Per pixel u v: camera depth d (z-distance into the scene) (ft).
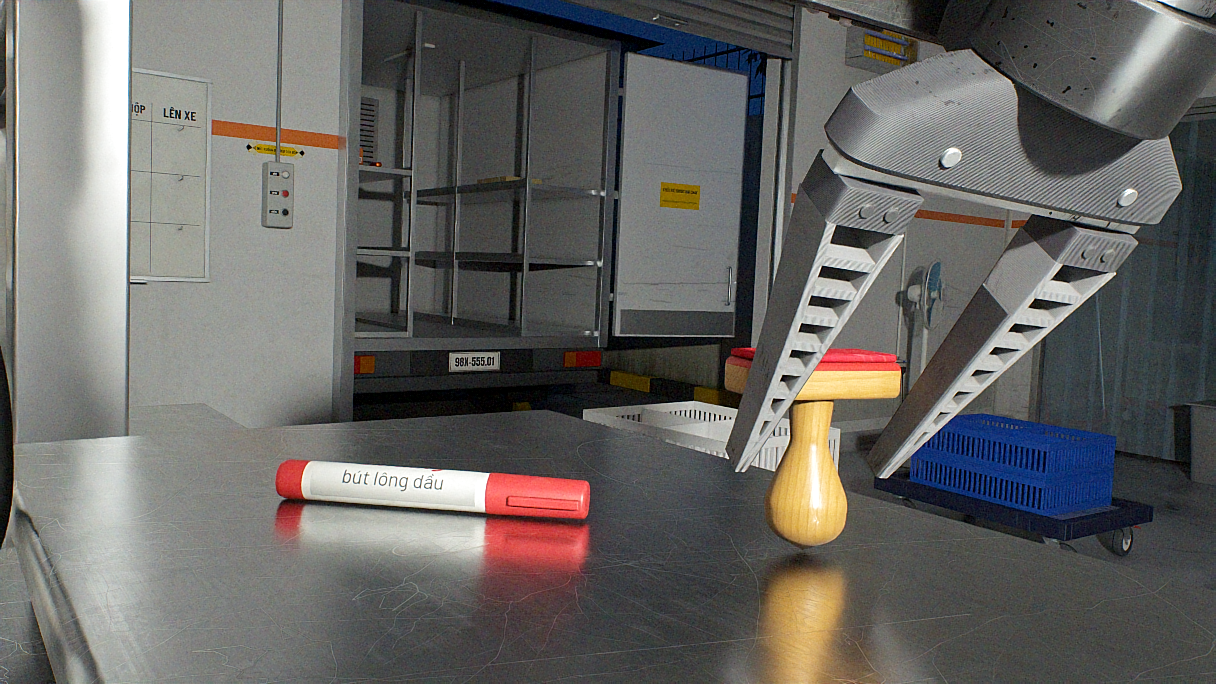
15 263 2.275
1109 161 0.868
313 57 11.616
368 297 24.386
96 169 2.360
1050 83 0.768
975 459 11.949
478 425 1.991
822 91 17.309
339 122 11.846
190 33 10.747
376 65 21.408
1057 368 23.385
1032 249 0.989
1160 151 0.881
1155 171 0.895
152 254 10.648
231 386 11.342
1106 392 25.025
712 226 20.181
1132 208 0.921
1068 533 10.743
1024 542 1.263
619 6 13.994
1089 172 0.871
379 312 24.610
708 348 24.789
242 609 0.899
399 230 24.755
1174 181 0.918
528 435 1.899
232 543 1.103
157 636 0.827
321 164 11.785
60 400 2.354
